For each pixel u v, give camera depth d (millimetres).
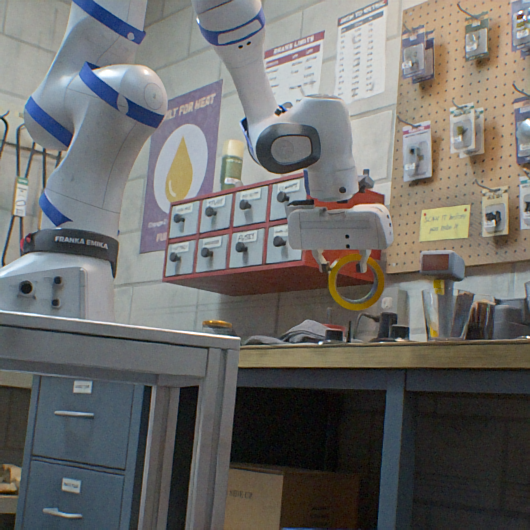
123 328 1149
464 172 2267
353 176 1662
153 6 3607
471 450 2150
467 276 2241
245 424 2259
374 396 2406
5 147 3277
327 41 2779
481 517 2100
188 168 3228
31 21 3372
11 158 3291
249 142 1681
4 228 3256
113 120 1300
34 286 1263
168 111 3388
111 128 1305
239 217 2513
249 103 1708
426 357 1447
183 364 1167
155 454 1524
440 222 2297
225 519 1975
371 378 1562
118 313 3430
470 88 2296
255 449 2275
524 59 2186
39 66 3382
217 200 2600
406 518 1484
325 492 1948
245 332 2848
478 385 1395
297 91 2846
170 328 3159
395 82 2533
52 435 2353
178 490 2121
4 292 1270
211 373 1173
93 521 2142
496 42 2258
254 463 2197
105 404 2185
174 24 3464
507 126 2191
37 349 1120
